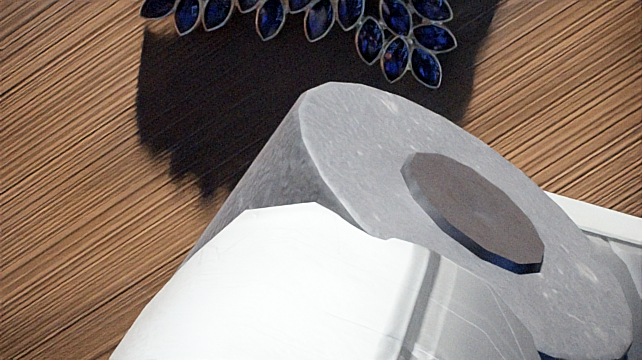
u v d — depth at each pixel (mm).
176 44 295
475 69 292
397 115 97
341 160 87
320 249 79
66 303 304
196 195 299
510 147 293
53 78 298
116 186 300
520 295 87
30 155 300
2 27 297
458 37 291
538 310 87
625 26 289
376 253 81
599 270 97
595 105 291
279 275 75
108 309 303
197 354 68
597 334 89
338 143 89
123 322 303
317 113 91
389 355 72
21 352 306
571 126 292
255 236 80
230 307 72
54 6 296
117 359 76
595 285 95
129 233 301
